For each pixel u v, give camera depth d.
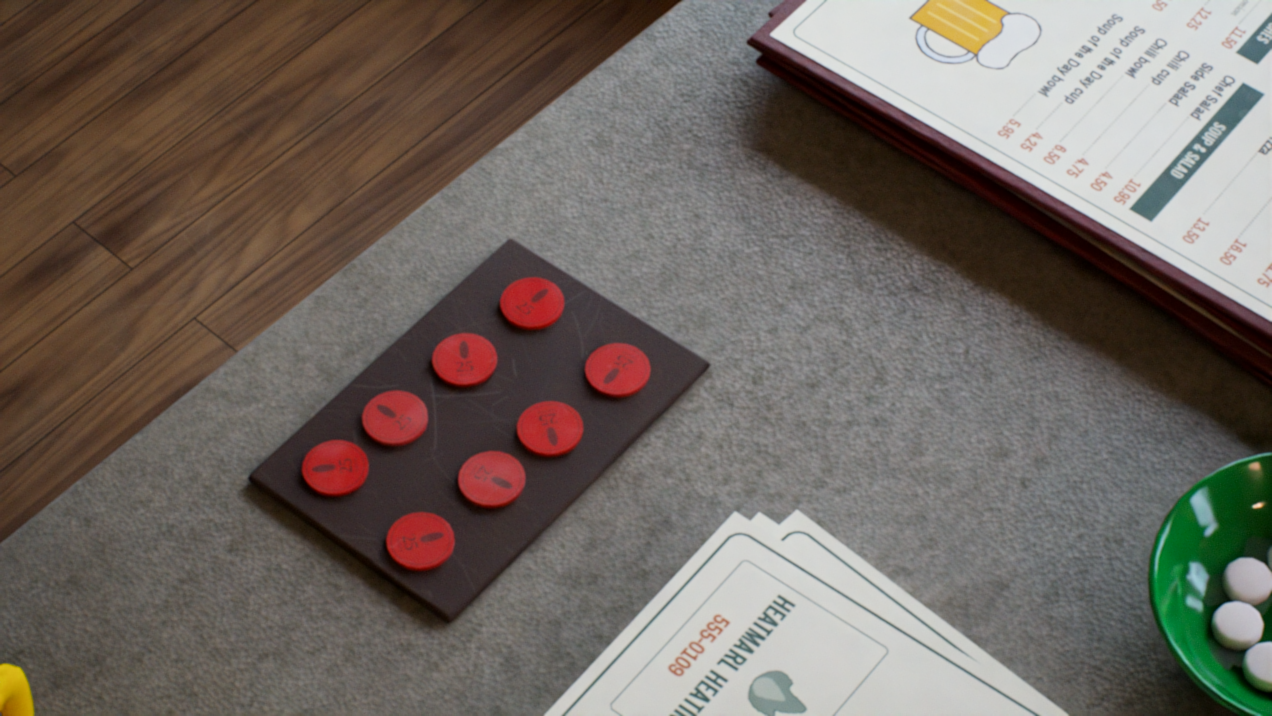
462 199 1.126
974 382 1.067
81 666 0.981
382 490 1.028
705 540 1.019
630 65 1.175
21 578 1.005
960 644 0.971
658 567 1.012
